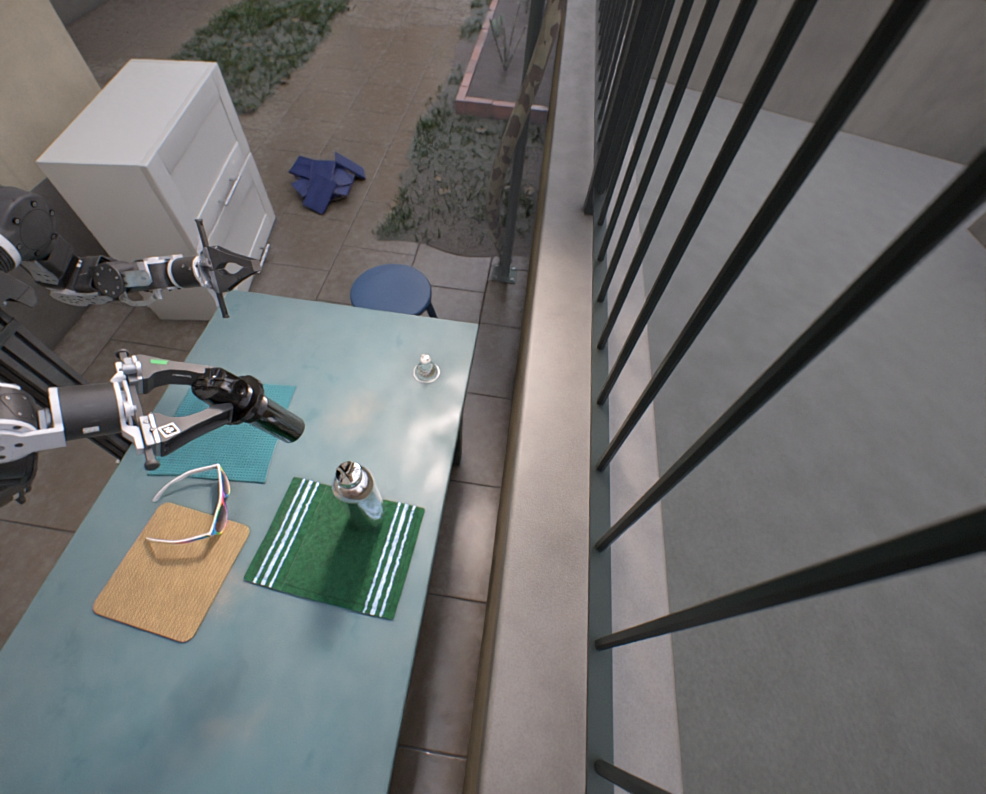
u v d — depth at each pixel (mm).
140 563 841
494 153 2995
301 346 1138
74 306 2064
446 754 1286
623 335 923
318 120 3141
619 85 897
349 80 3480
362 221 2562
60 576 828
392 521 902
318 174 2566
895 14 219
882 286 207
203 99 1819
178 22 3943
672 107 575
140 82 1797
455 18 4234
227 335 1147
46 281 847
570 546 687
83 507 1625
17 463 482
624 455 775
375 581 840
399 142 3027
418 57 3748
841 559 201
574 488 739
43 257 778
